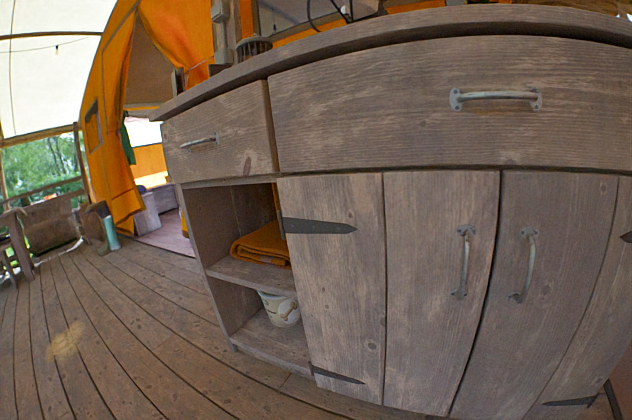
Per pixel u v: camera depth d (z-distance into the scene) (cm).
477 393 38.0
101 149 228.6
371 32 28.1
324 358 54.6
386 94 31.5
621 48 12.3
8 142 183.0
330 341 51.5
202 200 72.7
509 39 21.3
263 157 44.3
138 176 365.6
